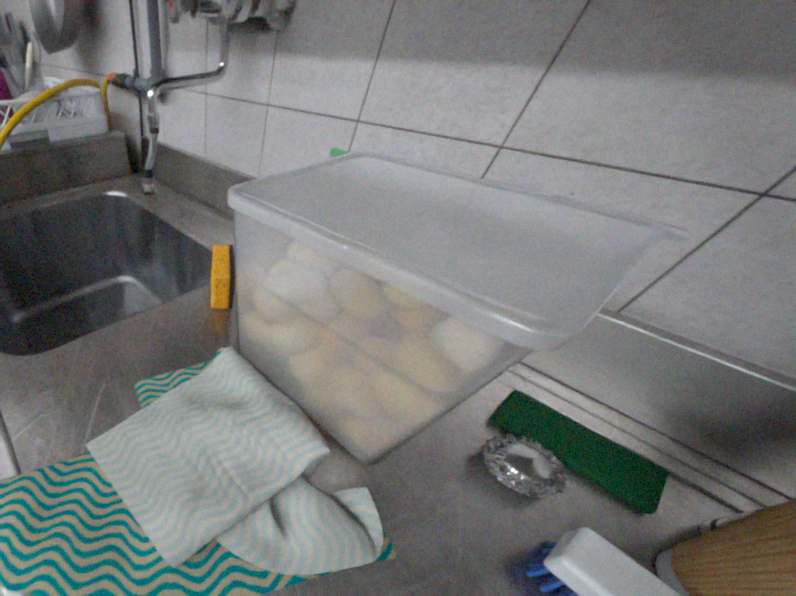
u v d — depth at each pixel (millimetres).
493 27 353
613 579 236
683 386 337
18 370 457
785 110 252
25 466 357
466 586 274
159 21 752
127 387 432
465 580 277
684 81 280
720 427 329
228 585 276
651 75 291
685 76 279
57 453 367
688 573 254
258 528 297
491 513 314
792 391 288
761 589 216
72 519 311
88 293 1097
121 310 1035
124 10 835
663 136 299
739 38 255
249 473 325
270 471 319
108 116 1083
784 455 306
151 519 306
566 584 251
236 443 347
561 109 339
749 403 309
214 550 295
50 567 281
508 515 312
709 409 330
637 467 332
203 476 330
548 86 340
